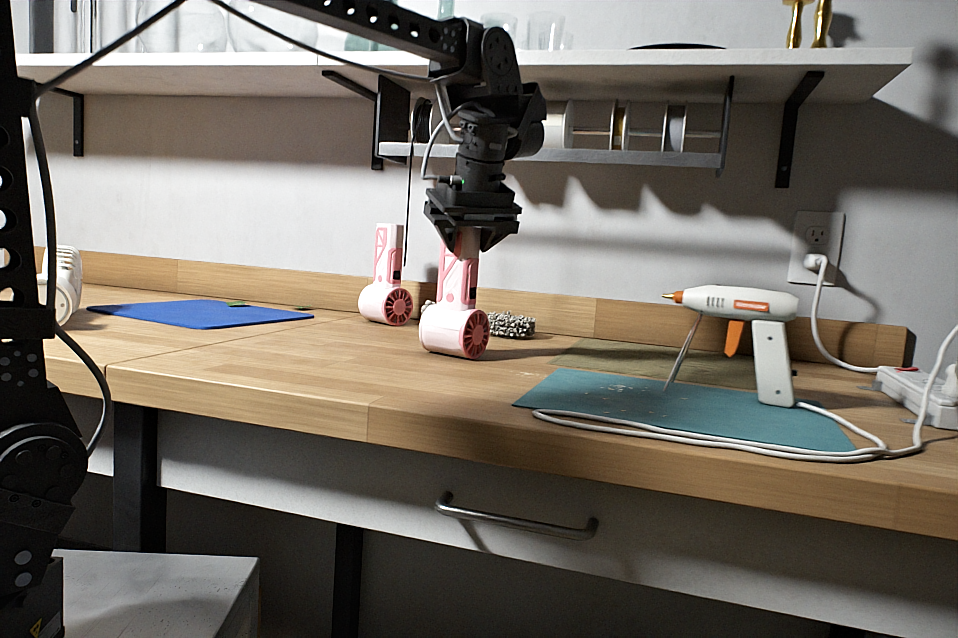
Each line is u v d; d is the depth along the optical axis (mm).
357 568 1295
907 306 1027
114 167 1417
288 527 1378
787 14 1037
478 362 852
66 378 705
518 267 1192
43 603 495
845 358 1044
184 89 1283
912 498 491
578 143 1143
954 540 487
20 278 460
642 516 594
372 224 1264
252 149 1321
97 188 1434
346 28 645
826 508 508
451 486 643
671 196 1109
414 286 1234
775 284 1077
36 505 461
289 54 1027
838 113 1030
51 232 460
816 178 1046
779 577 566
